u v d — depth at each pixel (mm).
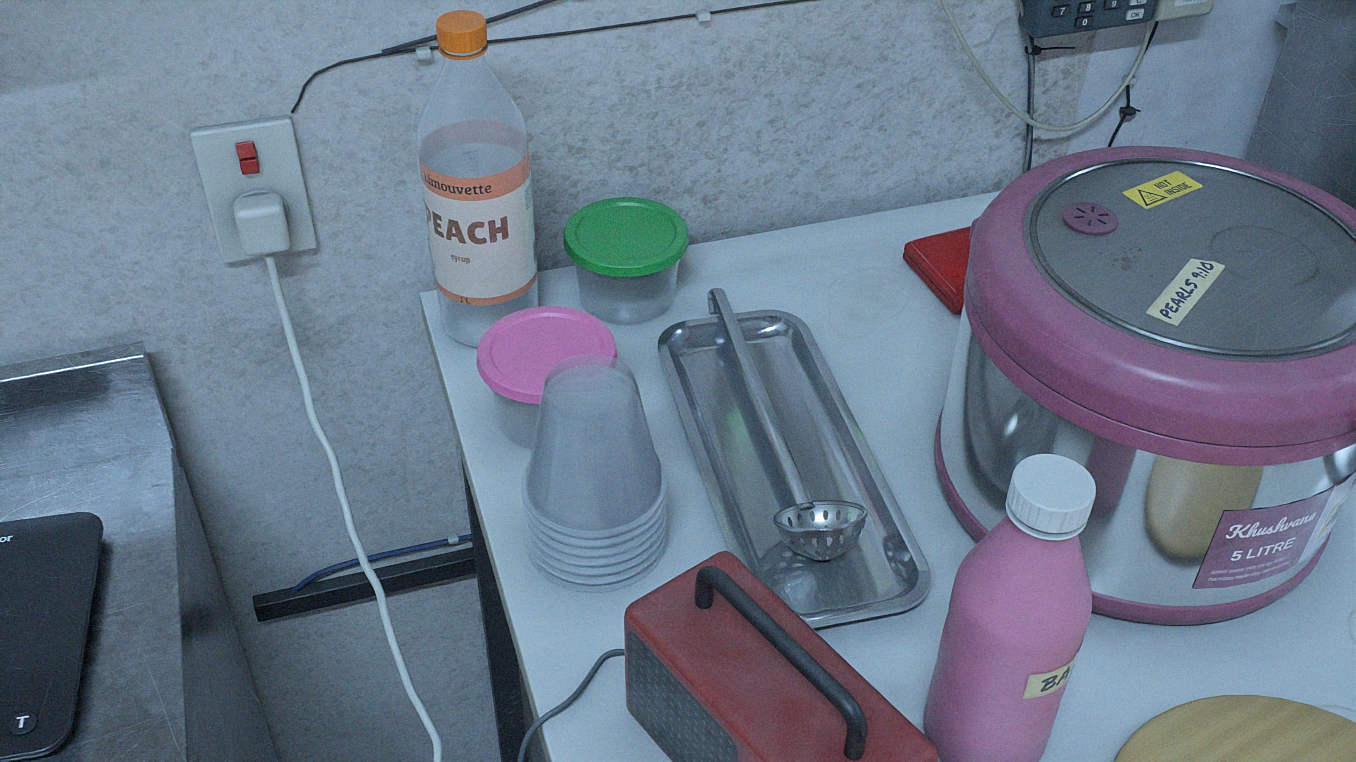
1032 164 1250
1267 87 1279
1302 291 775
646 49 1048
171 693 921
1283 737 772
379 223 1075
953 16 1116
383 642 1402
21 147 945
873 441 974
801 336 1039
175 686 925
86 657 943
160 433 1092
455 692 1493
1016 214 834
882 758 660
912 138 1186
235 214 990
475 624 1429
